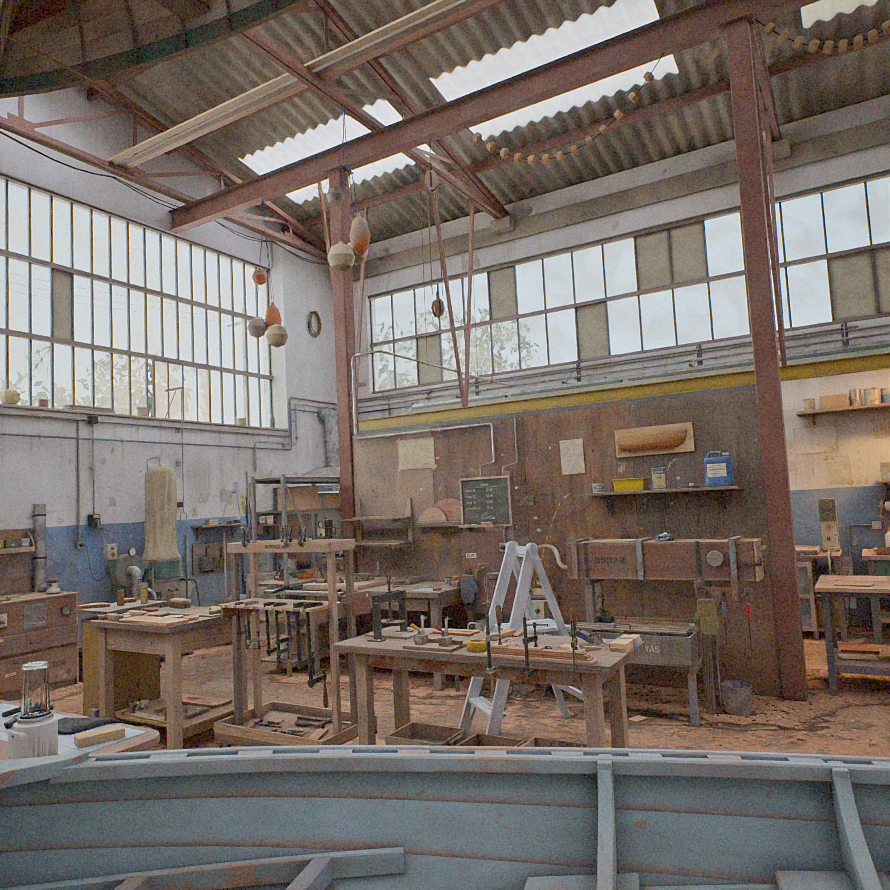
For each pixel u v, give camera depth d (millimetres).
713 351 8375
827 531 7332
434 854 1538
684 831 1536
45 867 1470
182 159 9253
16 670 6160
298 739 4092
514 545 4848
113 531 7748
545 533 6140
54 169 7727
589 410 5977
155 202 8832
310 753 1599
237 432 9373
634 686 5641
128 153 7641
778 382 5201
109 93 7908
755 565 4733
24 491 6964
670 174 8723
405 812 1574
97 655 5153
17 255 7352
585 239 9268
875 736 4310
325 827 1557
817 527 7733
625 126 8262
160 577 7686
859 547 7520
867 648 5477
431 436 6793
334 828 1557
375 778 1608
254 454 9635
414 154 7834
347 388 7319
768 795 1552
